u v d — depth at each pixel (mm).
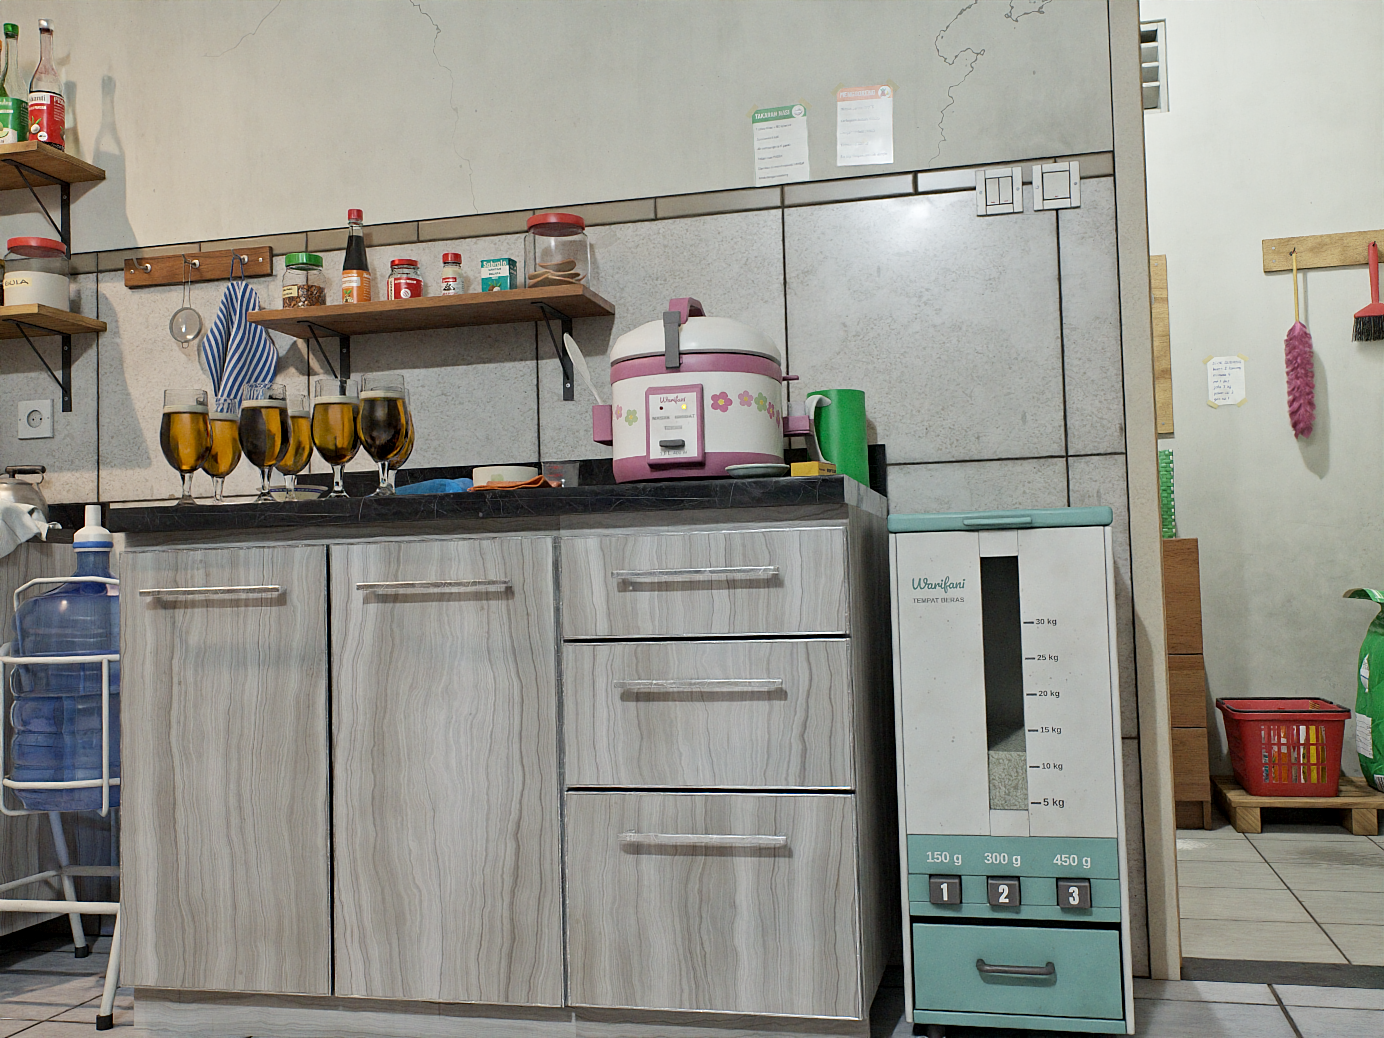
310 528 2175
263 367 2829
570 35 2705
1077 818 2015
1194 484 4227
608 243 2667
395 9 2802
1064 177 2448
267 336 2793
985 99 2501
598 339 2664
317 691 2139
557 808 2036
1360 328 4093
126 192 2939
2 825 2582
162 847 2194
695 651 1994
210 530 2219
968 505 2476
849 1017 1917
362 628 2125
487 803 2062
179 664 2201
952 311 2499
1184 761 3736
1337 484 4128
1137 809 2383
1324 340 4155
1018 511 2053
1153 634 2382
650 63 2662
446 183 2757
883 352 2526
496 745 2063
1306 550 4141
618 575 1991
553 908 2029
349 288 2674
